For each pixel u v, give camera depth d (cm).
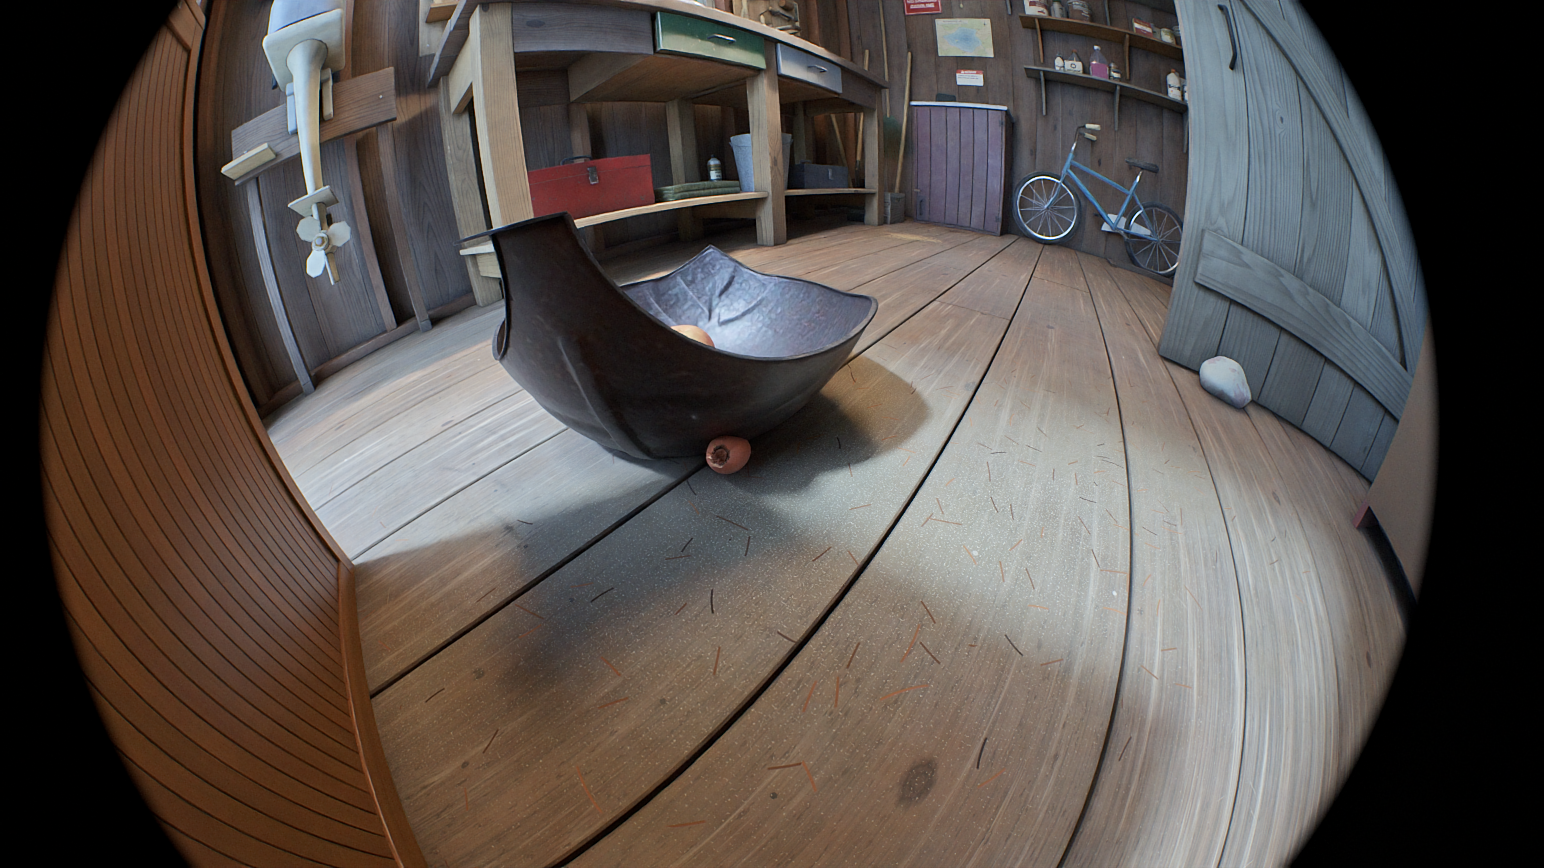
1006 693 18.6
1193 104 24.8
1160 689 13.9
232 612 8.1
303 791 5.5
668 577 29.7
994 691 19.0
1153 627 18.0
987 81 178.6
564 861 12.5
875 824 13.9
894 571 28.4
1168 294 119.4
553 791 15.8
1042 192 197.3
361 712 15.6
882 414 46.4
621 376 28.7
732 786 16.8
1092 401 45.3
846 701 20.6
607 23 69.1
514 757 17.3
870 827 13.8
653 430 33.6
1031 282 104.3
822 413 47.4
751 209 152.6
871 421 45.3
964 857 10.8
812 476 38.4
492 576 29.7
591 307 24.3
